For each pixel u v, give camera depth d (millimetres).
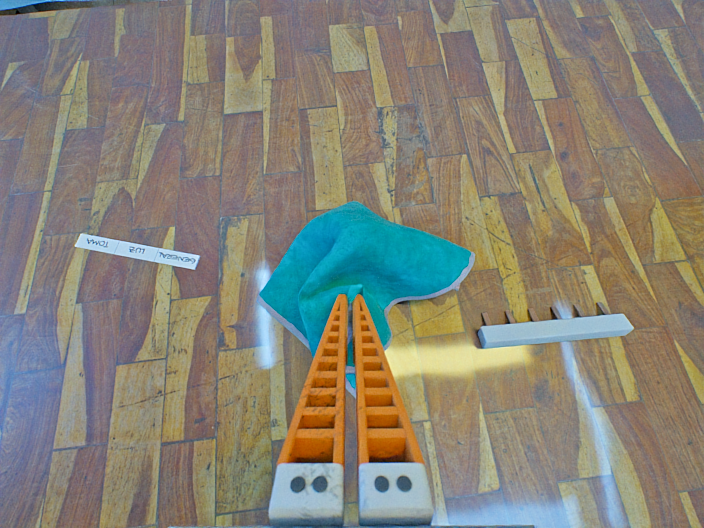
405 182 295
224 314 259
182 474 224
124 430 234
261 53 349
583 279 263
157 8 374
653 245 271
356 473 223
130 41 358
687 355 243
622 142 304
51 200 295
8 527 216
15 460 229
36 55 354
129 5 376
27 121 325
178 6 374
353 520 214
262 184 297
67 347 253
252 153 308
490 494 217
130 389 242
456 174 297
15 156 312
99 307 263
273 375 244
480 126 313
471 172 297
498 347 247
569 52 341
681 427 228
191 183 299
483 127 313
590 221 279
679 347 245
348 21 362
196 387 242
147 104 329
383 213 285
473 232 278
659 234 274
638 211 282
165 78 340
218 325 257
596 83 327
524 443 227
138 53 352
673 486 217
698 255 268
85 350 252
